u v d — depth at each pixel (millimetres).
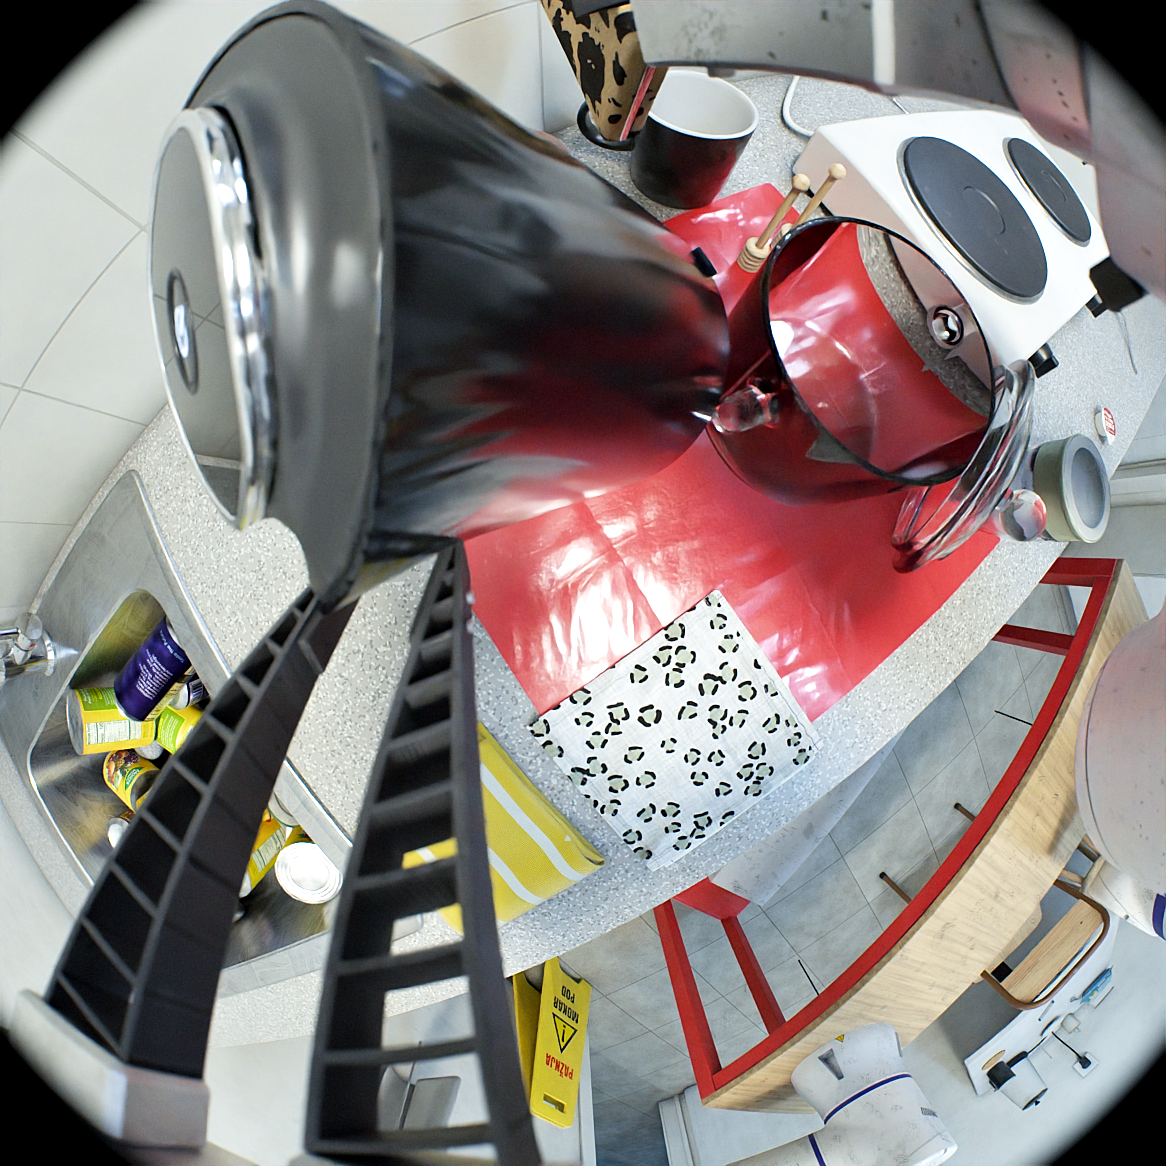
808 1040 468
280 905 448
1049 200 242
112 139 85
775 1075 473
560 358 77
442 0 130
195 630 314
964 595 345
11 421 162
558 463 105
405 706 66
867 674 343
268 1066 439
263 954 340
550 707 332
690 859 347
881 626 341
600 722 331
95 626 309
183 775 54
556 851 328
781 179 316
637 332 103
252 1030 345
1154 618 85
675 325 125
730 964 1344
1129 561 958
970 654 349
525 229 56
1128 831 64
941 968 474
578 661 331
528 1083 821
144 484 307
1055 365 277
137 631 369
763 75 303
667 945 907
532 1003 1185
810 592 336
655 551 328
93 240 129
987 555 343
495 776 328
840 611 338
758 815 347
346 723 328
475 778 62
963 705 1323
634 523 328
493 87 225
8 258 82
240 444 56
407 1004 347
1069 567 563
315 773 329
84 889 324
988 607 347
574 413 94
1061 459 215
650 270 105
